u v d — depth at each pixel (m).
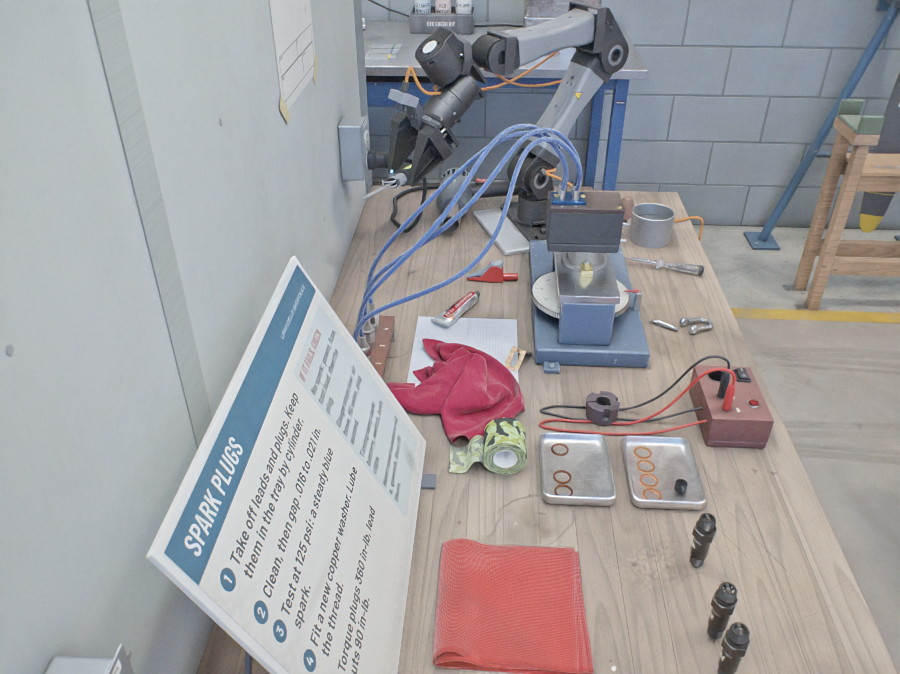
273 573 0.640
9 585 0.459
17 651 0.469
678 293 1.377
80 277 0.527
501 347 1.238
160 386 0.663
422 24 3.001
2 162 0.440
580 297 1.143
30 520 0.478
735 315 2.985
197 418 0.747
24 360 0.467
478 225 1.607
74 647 0.535
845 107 2.744
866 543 2.050
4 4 0.437
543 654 0.776
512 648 0.782
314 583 0.687
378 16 3.208
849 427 2.438
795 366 2.708
